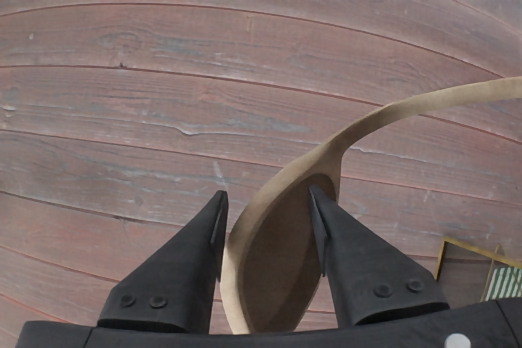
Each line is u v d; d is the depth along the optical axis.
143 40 0.268
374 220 0.292
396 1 0.267
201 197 0.286
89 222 0.287
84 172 0.281
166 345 0.055
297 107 0.278
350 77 0.276
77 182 0.282
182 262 0.088
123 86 0.273
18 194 0.283
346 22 0.270
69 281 0.295
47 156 0.279
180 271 0.084
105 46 0.267
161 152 0.281
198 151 0.281
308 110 0.279
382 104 0.279
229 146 0.281
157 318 0.068
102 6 0.262
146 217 0.288
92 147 0.279
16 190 0.282
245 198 0.287
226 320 0.302
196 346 0.055
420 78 0.277
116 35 0.266
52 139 0.277
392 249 0.086
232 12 0.267
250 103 0.277
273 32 0.270
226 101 0.277
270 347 0.054
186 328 0.069
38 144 0.277
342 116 0.280
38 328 0.056
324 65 0.274
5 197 0.283
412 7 0.268
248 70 0.274
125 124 0.277
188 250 0.094
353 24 0.270
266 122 0.280
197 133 0.280
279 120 0.280
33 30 0.261
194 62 0.272
